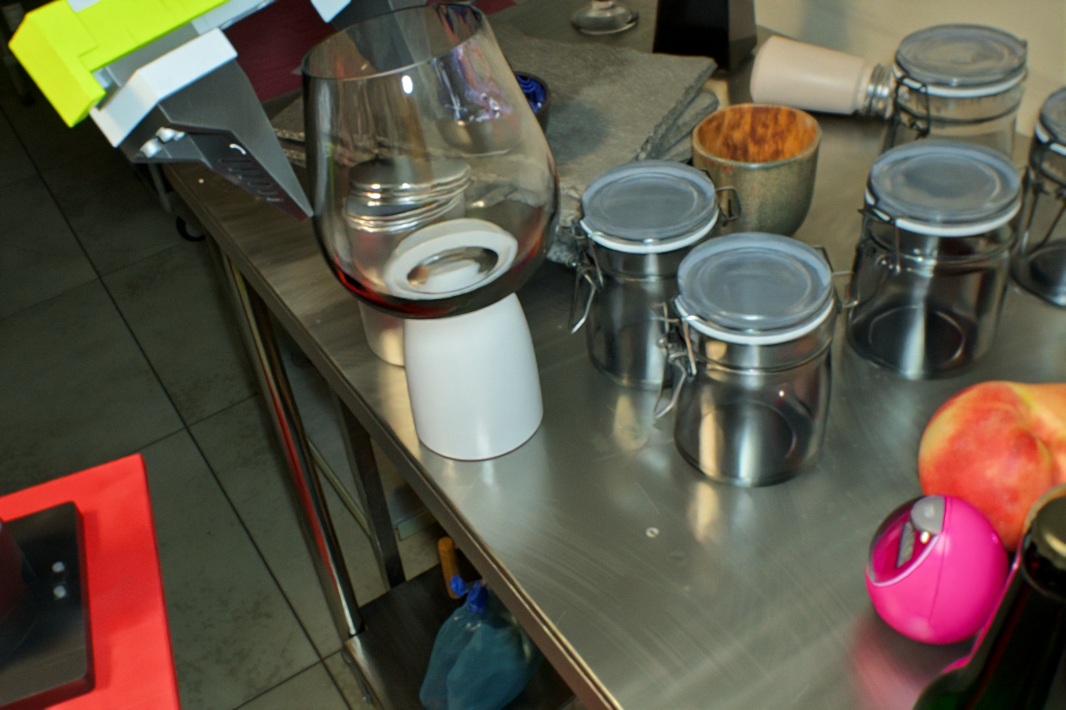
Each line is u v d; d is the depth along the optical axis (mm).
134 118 363
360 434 1400
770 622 536
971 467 508
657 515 598
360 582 1791
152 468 2076
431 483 645
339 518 1906
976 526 473
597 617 554
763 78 882
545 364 708
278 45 1441
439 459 656
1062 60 879
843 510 582
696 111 841
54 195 2973
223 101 367
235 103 371
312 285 815
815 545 567
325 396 1761
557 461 640
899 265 596
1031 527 285
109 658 611
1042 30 883
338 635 1717
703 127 756
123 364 2341
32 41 346
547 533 600
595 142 816
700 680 518
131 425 2182
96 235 2775
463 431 637
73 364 2368
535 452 649
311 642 1717
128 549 673
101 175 3020
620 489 617
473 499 628
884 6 1015
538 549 593
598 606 559
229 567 1858
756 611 542
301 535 1889
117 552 672
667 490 611
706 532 584
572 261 638
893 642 518
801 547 568
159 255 2655
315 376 1803
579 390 684
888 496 584
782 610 540
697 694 513
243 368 2268
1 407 2291
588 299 642
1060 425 511
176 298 2502
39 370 2371
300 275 828
